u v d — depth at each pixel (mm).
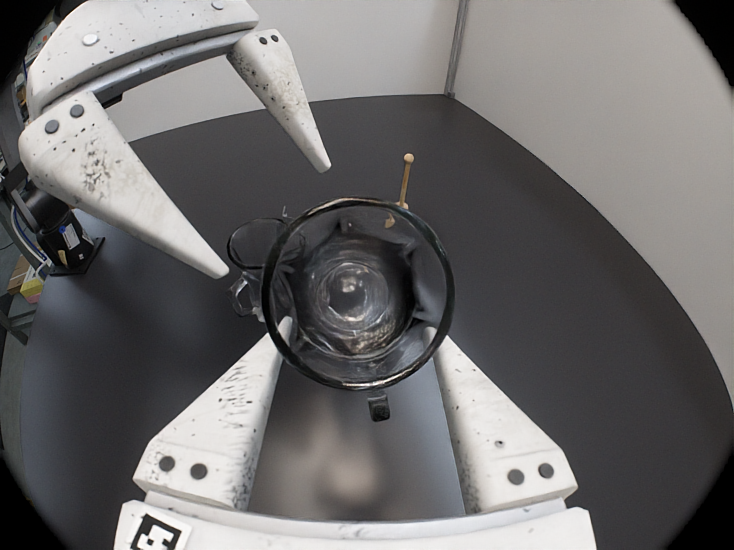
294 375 295
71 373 260
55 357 268
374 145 604
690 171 304
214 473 57
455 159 587
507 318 349
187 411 72
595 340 329
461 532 52
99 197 62
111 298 335
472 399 84
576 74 456
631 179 425
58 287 337
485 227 454
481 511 56
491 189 525
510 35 566
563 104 516
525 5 484
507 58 607
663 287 394
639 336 332
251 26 112
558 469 60
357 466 241
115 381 266
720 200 259
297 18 584
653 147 361
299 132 131
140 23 66
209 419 71
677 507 163
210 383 281
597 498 207
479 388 88
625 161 426
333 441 255
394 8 628
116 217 68
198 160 558
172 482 53
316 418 268
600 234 469
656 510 175
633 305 367
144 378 274
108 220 70
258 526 51
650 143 364
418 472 239
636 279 402
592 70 418
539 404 279
